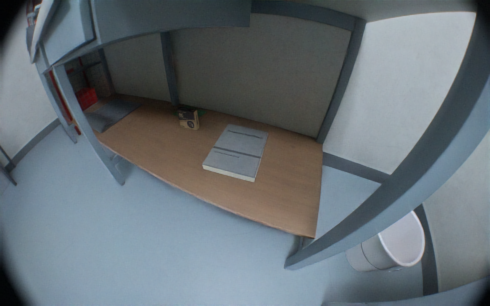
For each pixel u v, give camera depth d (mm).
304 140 792
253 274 503
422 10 101
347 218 230
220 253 554
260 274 504
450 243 315
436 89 391
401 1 119
